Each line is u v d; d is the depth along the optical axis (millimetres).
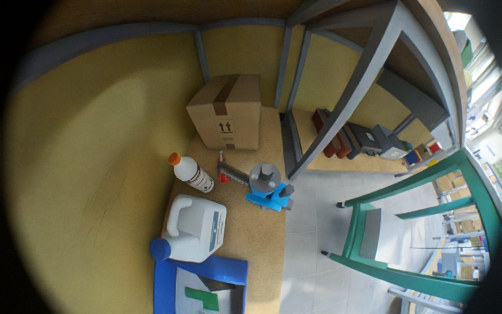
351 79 157
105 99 106
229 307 147
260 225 383
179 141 549
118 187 180
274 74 642
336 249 422
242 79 468
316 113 697
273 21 286
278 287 228
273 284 237
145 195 301
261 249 327
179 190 441
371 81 122
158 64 255
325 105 798
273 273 267
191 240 172
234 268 228
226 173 291
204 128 436
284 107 897
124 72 133
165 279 144
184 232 189
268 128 681
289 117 788
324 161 556
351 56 376
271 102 866
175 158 240
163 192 418
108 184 143
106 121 128
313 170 546
